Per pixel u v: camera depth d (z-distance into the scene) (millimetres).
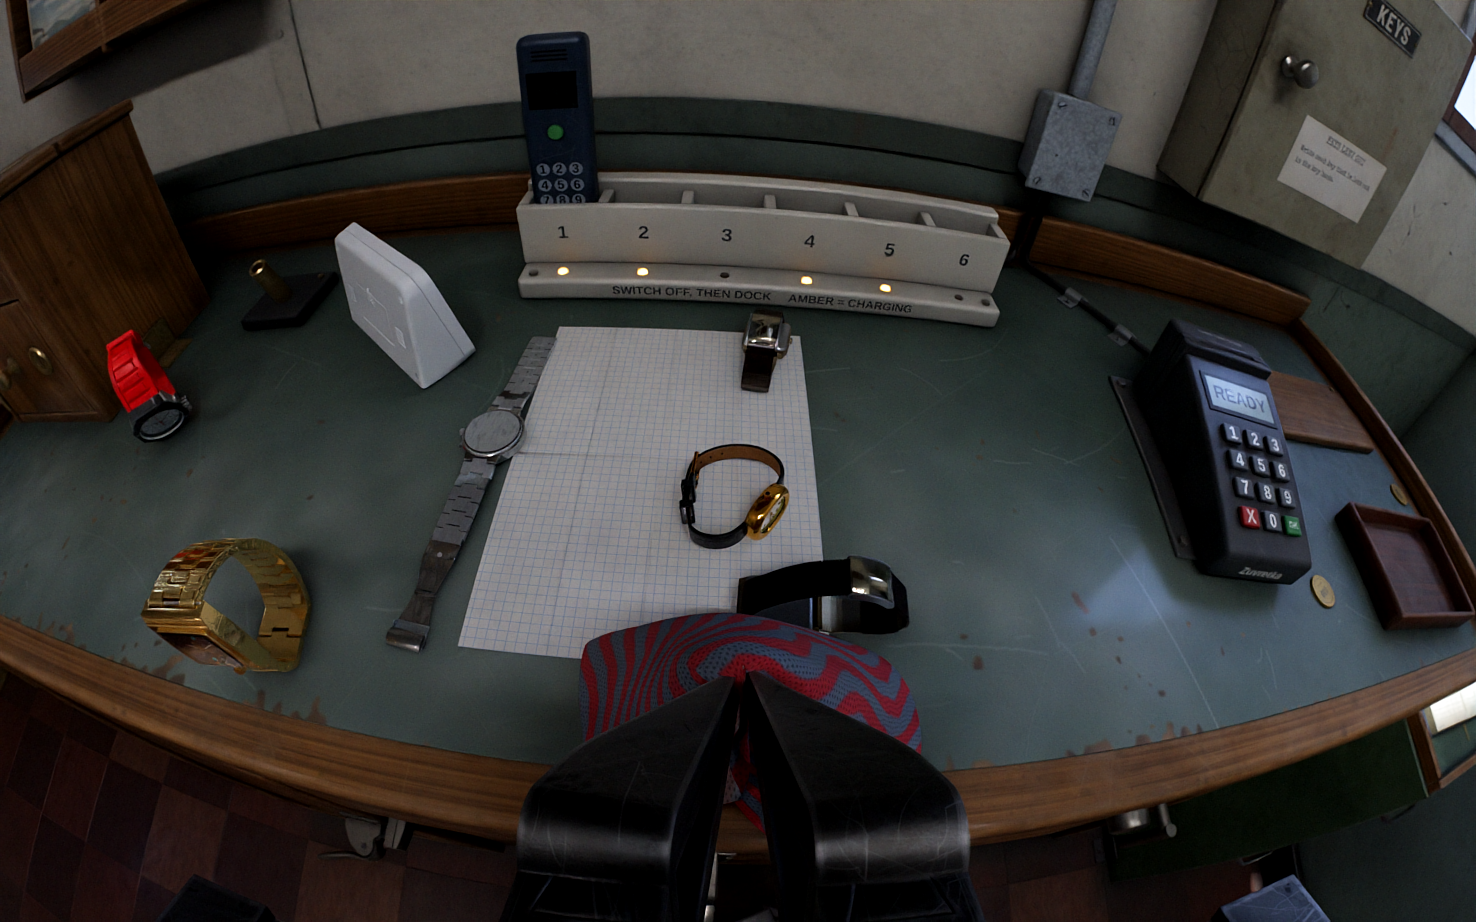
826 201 404
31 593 215
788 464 320
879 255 404
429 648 239
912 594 272
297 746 202
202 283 404
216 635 165
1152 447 345
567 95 320
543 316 398
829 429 339
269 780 317
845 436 337
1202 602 271
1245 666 244
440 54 373
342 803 312
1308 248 442
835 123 430
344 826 870
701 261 414
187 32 296
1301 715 223
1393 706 217
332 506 284
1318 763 482
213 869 745
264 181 439
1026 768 218
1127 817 444
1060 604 270
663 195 403
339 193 451
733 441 329
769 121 431
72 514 258
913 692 240
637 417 337
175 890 689
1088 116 366
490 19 355
